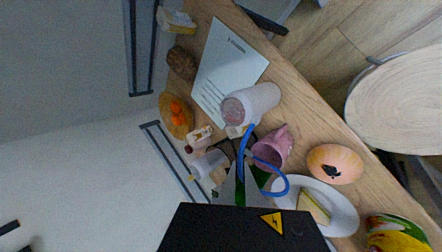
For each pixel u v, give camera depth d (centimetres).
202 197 63.3
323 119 27.0
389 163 47.5
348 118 45.7
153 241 48.6
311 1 70.6
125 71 46.6
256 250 7.4
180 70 45.8
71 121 50.4
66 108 44.9
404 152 40.3
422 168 49.0
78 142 51.4
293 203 39.9
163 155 63.4
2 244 34.4
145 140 63.9
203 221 9.2
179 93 58.4
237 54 33.2
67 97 42.1
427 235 23.5
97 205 45.9
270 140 28.2
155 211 53.0
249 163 46.4
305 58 81.5
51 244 37.9
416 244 21.1
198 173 42.1
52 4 25.8
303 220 8.8
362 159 25.4
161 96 57.2
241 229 8.5
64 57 33.5
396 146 40.8
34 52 29.6
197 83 47.4
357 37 65.2
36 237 37.2
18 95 34.3
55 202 41.8
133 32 36.8
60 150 47.9
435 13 50.7
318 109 26.9
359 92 41.5
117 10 32.1
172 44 48.8
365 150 24.6
